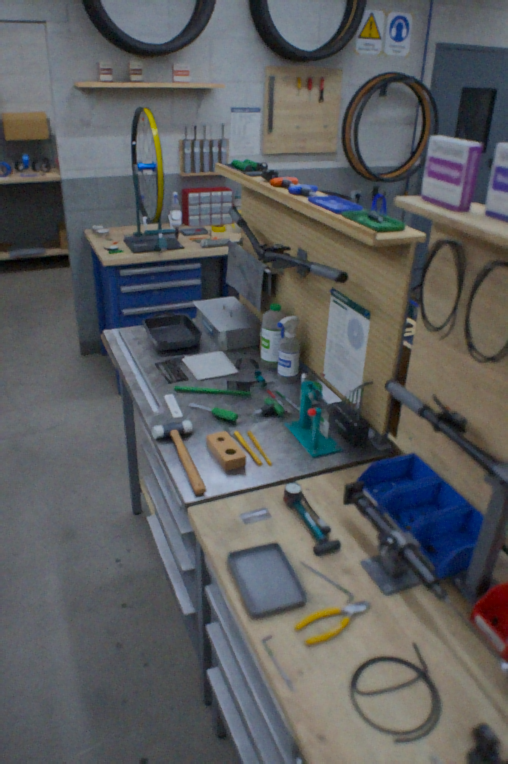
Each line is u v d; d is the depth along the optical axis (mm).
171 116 3654
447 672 1037
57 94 3353
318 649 1075
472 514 1331
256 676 1220
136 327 2348
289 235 1942
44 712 1860
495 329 1185
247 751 1393
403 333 1506
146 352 2148
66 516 2685
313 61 3833
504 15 4201
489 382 1225
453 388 1334
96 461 3061
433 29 4045
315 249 1796
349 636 1102
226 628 1325
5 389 3692
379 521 1256
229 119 3798
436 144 1156
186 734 1816
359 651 1073
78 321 4020
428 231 4824
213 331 2216
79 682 1960
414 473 1517
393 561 1206
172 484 1535
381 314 1528
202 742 1795
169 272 3422
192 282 3469
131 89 3493
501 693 1001
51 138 5652
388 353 1528
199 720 1859
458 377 1312
